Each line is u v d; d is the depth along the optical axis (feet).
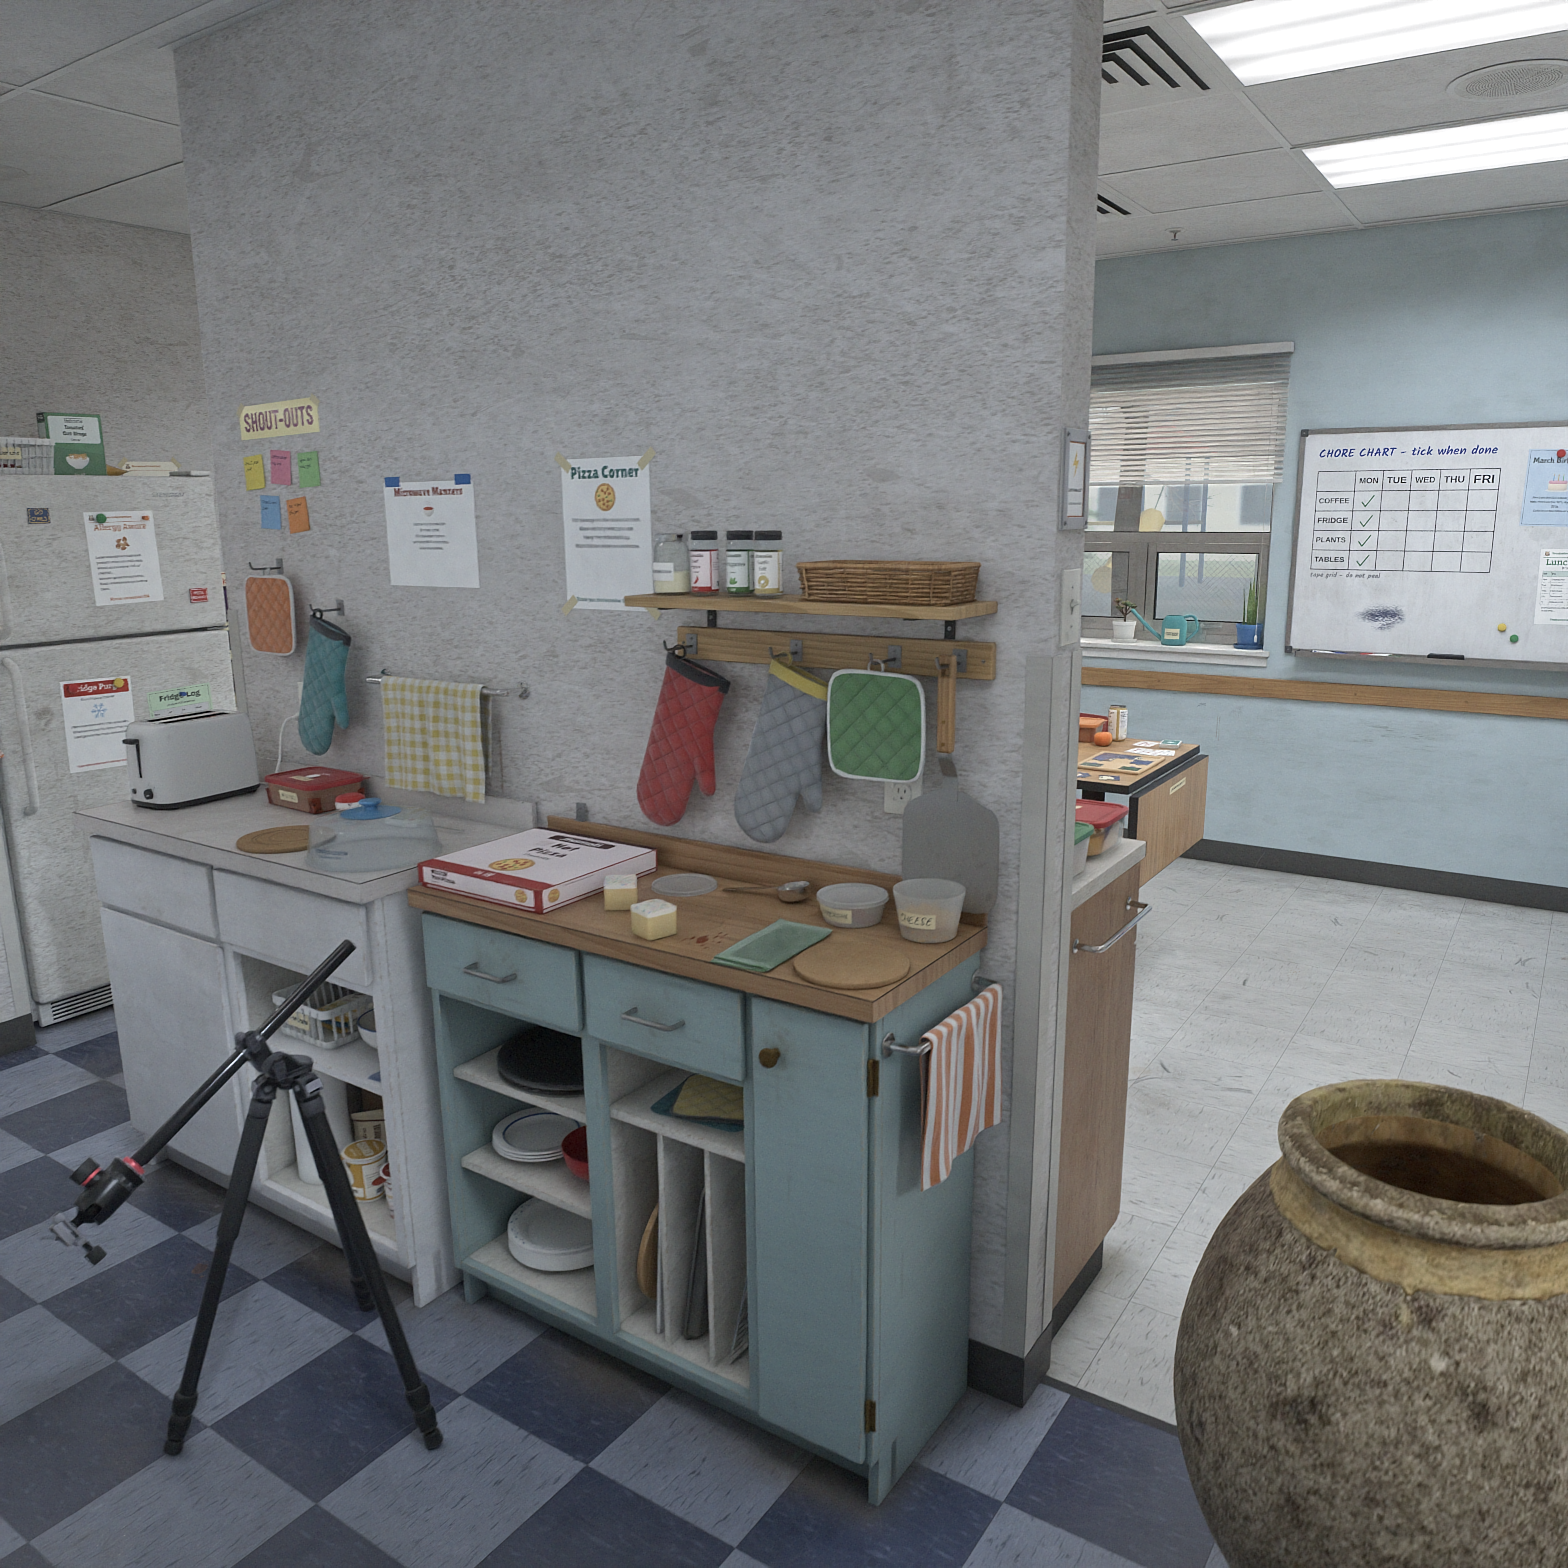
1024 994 6.447
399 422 8.307
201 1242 8.642
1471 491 15.049
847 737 6.445
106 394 14.316
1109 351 17.235
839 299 6.284
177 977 8.620
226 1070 6.294
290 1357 7.440
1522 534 14.831
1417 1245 4.365
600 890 7.104
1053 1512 6.221
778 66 6.221
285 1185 8.595
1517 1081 10.845
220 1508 6.277
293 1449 6.690
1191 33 8.863
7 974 11.678
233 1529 6.144
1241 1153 9.715
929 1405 6.683
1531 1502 4.118
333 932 7.428
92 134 10.887
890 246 6.071
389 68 7.740
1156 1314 7.770
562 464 7.545
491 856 7.355
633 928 6.383
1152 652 17.689
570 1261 7.614
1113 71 9.627
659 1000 6.282
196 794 9.067
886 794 6.679
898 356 6.162
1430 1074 11.014
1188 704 17.573
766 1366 6.361
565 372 7.401
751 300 6.577
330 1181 7.205
